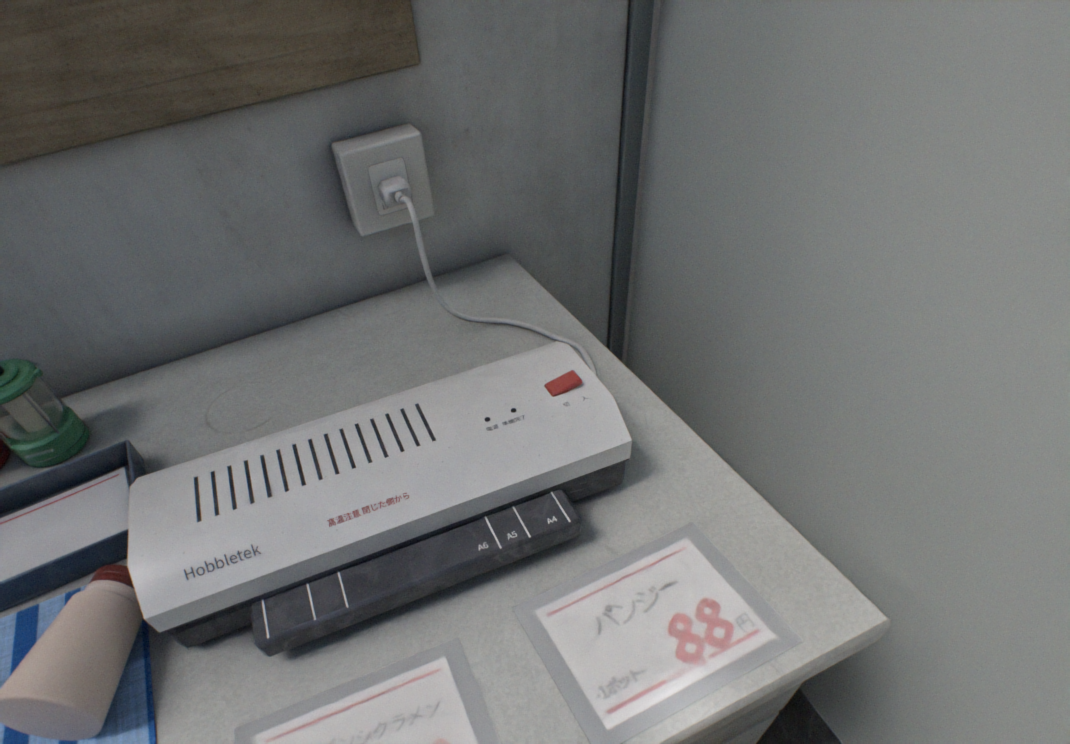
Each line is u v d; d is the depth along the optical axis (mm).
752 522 448
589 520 463
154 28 466
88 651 374
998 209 397
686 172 677
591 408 439
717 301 705
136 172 537
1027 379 417
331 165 601
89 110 482
